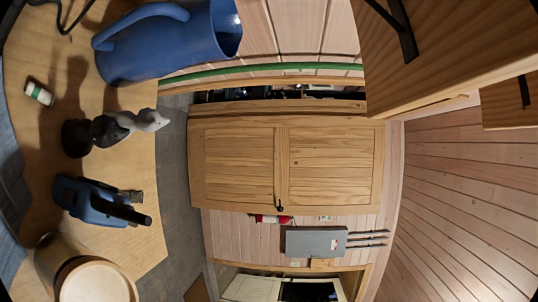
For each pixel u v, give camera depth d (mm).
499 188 465
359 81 675
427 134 1324
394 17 122
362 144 1628
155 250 292
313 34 398
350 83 712
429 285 897
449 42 67
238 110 1795
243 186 1815
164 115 1486
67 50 107
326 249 1828
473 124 728
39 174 89
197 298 1731
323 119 1655
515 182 334
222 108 1829
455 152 937
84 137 125
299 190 1741
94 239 161
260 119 1735
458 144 901
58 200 98
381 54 179
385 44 163
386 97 183
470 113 745
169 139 1578
